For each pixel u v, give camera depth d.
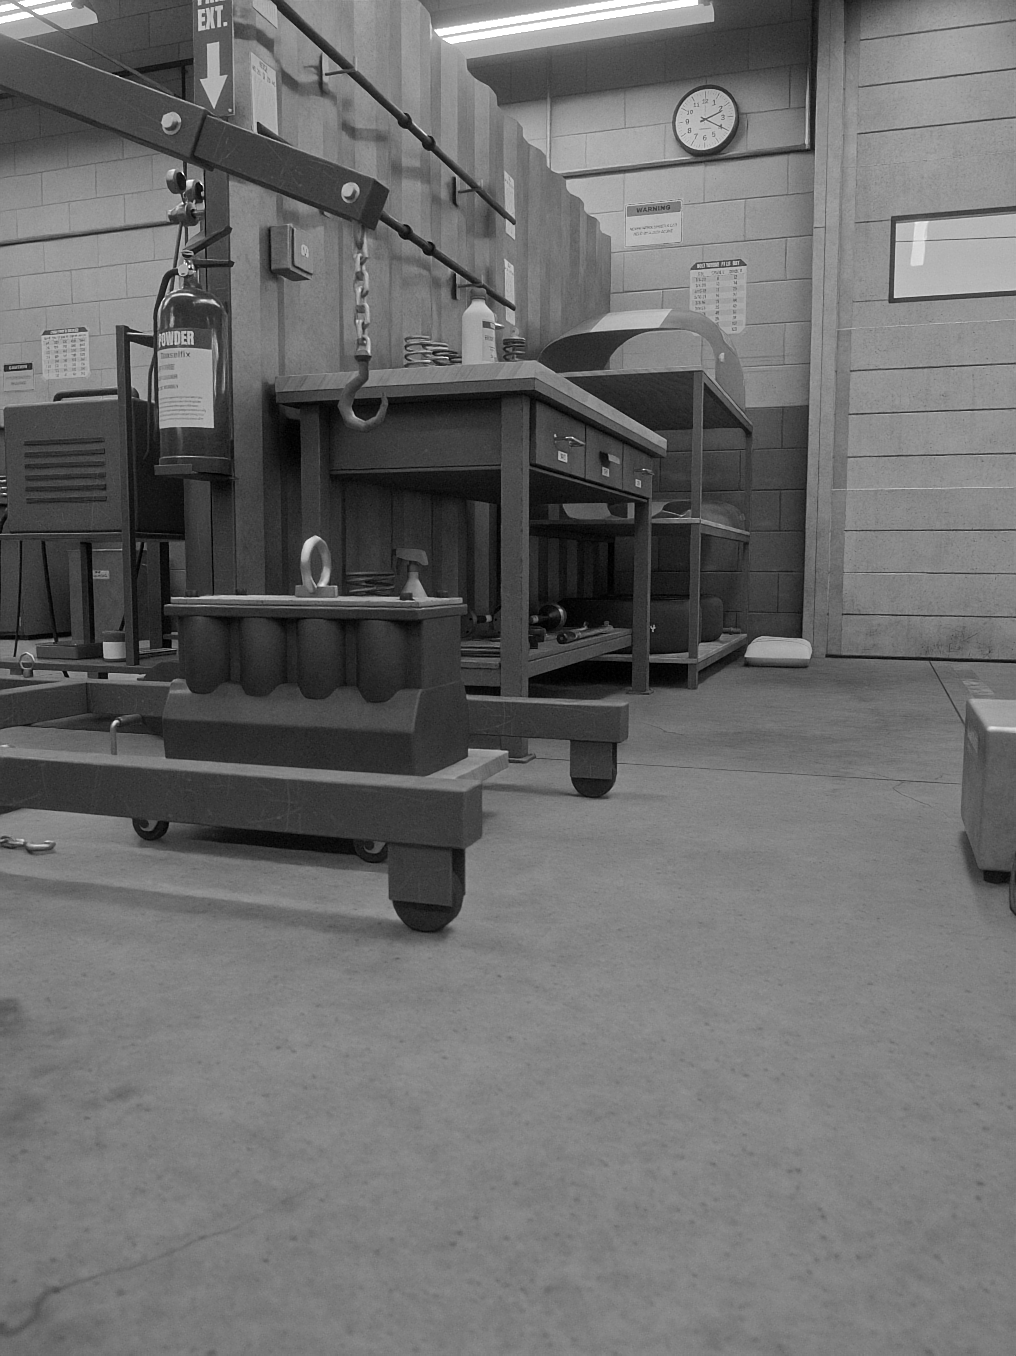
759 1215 0.723
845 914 1.356
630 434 3.149
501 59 5.629
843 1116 0.854
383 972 1.159
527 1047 0.979
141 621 6.276
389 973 1.156
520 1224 0.713
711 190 5.360
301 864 1.578
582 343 4.706
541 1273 0.662
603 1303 0.635
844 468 5.135
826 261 5.004
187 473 2.240
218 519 2.434
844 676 4.323
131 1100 0.876
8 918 1.328
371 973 1.156
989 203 4.865
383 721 1.607
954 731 2.876
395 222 2.924
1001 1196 0.743
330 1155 0.796
